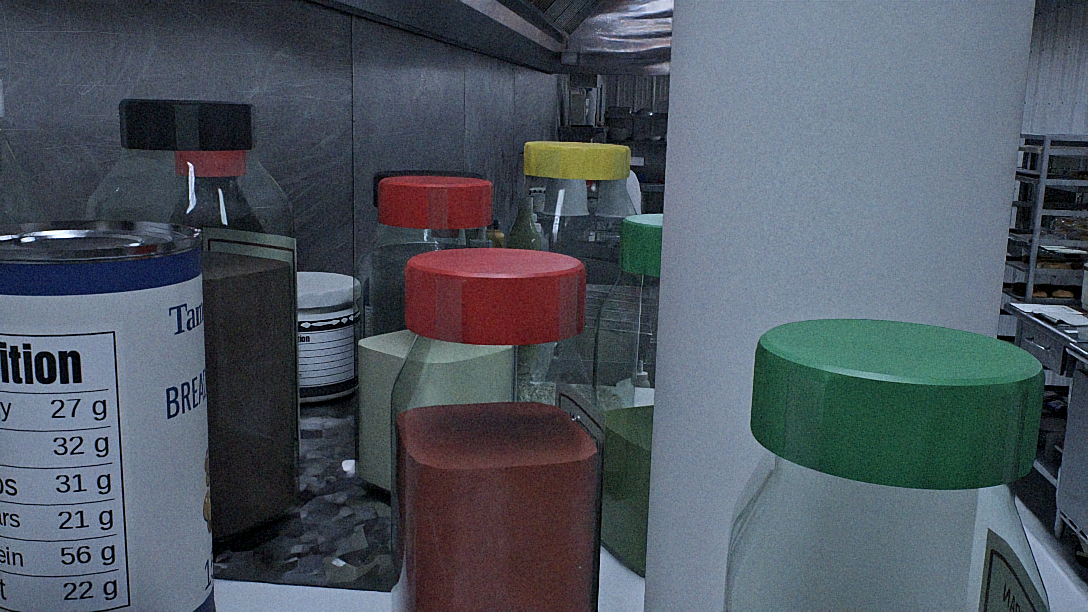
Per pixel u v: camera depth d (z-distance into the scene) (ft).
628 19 20.021
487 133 13.081
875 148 0.973
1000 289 1.085
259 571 1.562
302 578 1.543
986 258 1.038
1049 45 22.787
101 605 1.235
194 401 1.302
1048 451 15.717
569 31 19.737
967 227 1.010
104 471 1.208
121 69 4.064
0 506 1.206
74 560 1.214
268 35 5.579
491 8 11.537
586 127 22.274
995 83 0.992
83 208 3.838
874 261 0.993
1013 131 1.037
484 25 11.484
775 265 1.020
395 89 8.355
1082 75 20.936
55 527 1.203
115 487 1.218
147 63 4.269
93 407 1.188
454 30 10.290
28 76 3.464
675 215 1.127
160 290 1.221
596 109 36.508
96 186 3.921
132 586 1.250
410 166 8.998
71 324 1.163
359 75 7.324
